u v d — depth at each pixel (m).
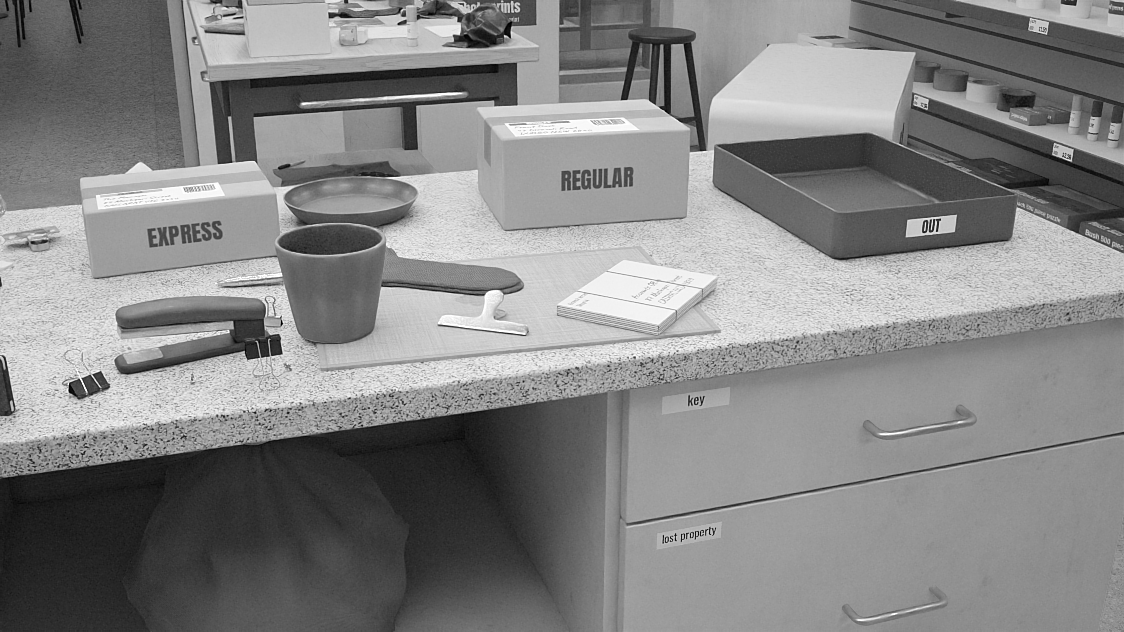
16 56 8.132
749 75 2.727
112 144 5.770
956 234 1.453
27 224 1.546
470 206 1.617
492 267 1.359
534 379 1.128
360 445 1.845
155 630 1.325
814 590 1.365
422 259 1.417
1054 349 1.348
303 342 1.186
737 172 1.628
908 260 1.417
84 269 1.385
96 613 1.466
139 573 1.335
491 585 1.528
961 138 3.761
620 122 1.552
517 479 1.604
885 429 1.311
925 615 1.438
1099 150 2.825
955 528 1.401
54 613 1.465
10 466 0.999
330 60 2.819
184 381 1.101
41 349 1.169
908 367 1.289
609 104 1.655
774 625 1.365
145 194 1.387
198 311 1.129
